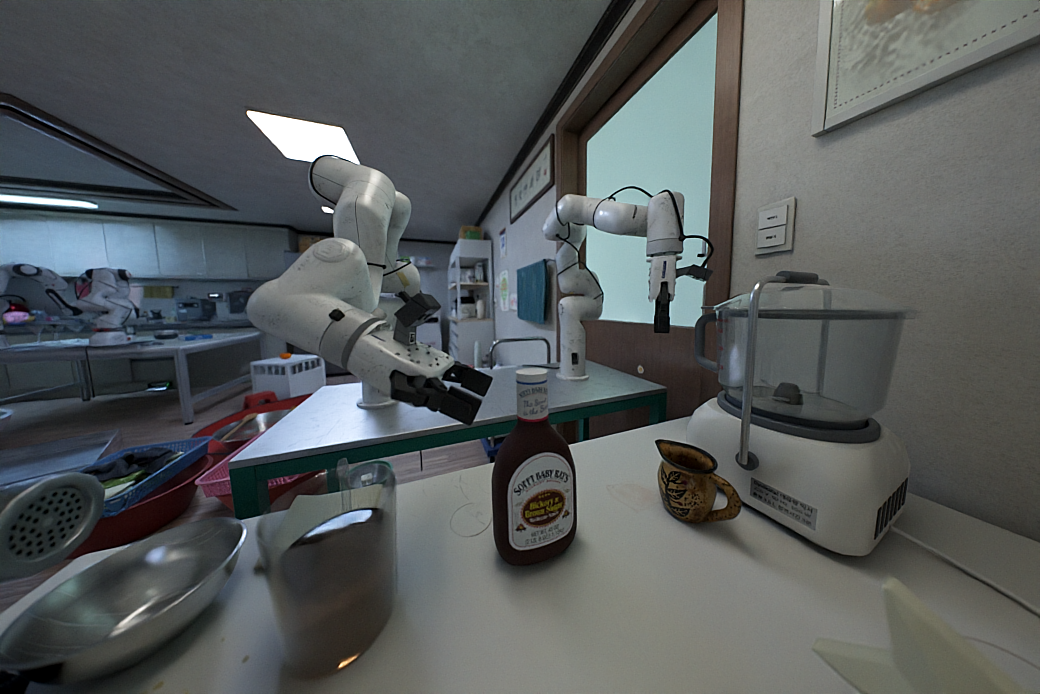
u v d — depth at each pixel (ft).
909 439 1.466
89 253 10.211
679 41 3.042
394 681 0.719
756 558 1.052
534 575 1.004
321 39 3.736
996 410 1.229
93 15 3.350
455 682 0.716
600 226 2.241
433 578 0.997
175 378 10.676
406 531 1.208
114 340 6.903
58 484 0.756
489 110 5.176
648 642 0.796
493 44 3.851
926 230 1.391
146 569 0.933
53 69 4.097
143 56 3.926
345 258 1.128
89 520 0.821
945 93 1.319
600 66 3.767
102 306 6.811
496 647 0.791
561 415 2.382
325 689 0.703
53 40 3.649
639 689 0.697
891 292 1.508
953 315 1.327
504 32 3.681
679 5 2.841
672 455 1.397
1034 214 1.132
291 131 5.487
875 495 0.991
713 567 1.021
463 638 0.814
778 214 1.951
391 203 1.684
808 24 1.779
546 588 0.957
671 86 3.223
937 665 0.471
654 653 0.770
